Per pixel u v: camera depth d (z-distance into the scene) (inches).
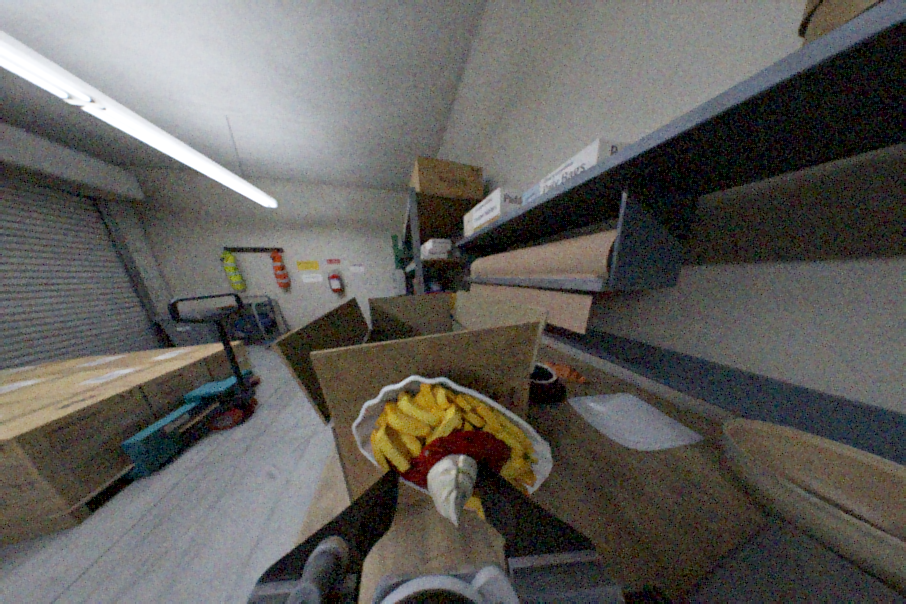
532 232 23.67
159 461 36.53
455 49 43.16
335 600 2.57
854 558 6.56
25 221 57.45
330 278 108.72
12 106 53.39
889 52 4.45
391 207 115.35
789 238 10.90
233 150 74.25
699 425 13.62
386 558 7.68
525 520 3.61
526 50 27.81
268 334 110.64
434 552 7.80
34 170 54.02
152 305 83.57
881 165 8.69
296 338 7.21
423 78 49.31
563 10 21.92
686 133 6.94
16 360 53.72
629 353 18.16
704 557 7.44
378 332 20.81
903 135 7.44
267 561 24.18
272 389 62.04
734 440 10.45
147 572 23.57
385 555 7.76
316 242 107.81
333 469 11.31
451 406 5.65
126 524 28.35
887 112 6.25
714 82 12.72
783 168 9.72
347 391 6.79
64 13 35.51
